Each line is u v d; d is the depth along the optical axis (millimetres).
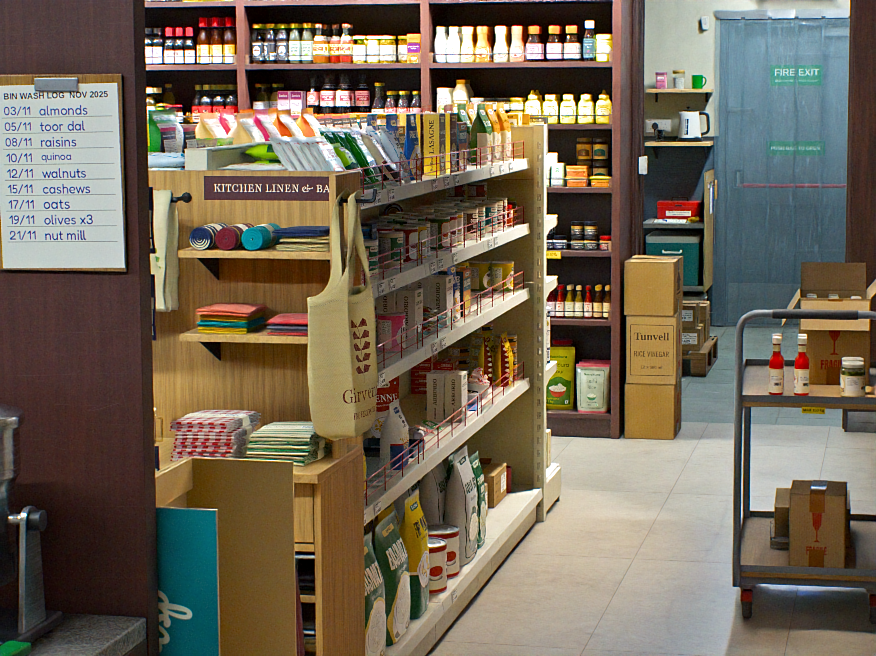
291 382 5243
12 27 3106
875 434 9896
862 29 9726
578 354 10208
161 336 5307
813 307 6674
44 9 3091
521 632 6397
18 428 2994
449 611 6427
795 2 13824
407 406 7229
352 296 5017
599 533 7781
